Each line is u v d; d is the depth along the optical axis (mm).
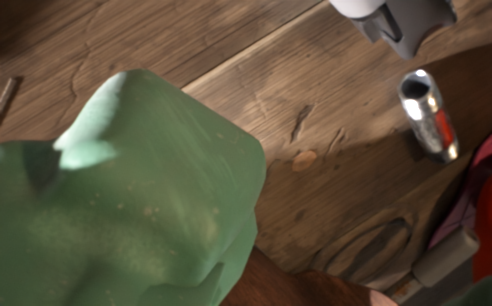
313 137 396
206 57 325
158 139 68
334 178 430
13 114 296
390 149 438
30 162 72
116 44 298
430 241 532
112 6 286
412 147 447
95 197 66
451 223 529
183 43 314
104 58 300
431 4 292
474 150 486
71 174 66
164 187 67
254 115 363
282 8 327
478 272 498
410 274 456
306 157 403
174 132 69
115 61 303
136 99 70
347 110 395
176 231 67
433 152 430
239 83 344
